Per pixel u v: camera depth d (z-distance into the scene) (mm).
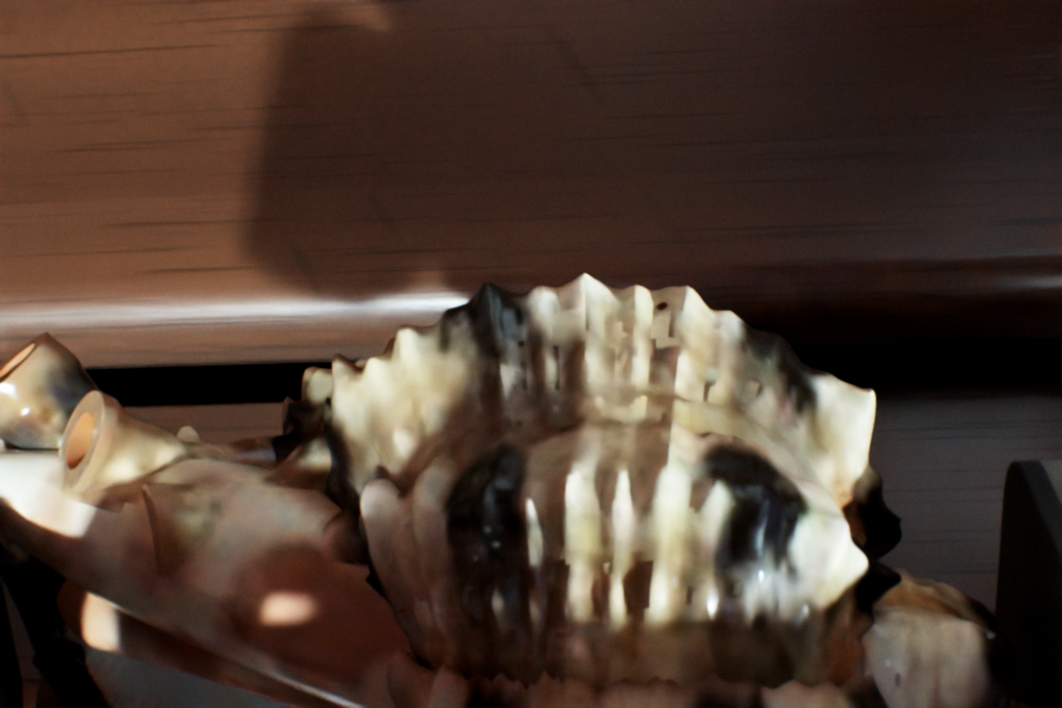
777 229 268
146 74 291
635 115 278
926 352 397
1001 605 151
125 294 277
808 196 269
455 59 285
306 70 288
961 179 267
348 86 286
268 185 281
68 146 287
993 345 400
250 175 282
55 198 284
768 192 270
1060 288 262
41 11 298
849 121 273
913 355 397
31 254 281
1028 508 140
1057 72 272
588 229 271
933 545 269
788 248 266
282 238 277
